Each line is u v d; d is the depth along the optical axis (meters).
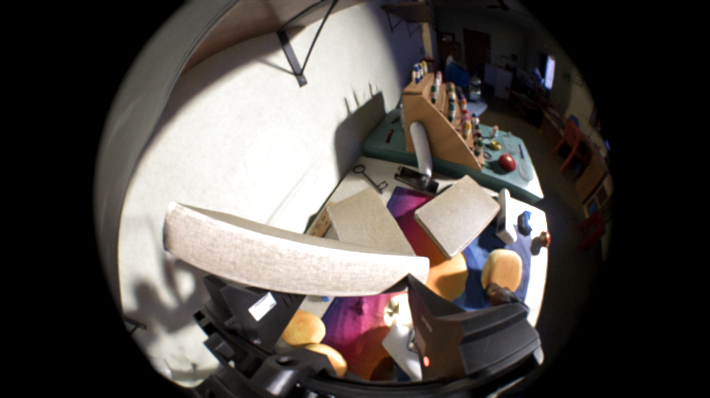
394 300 0.230
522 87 1.624
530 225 0.183
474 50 2.076
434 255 0.258
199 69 0.070
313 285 0.067
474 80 0.383
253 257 0.056
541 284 0.106
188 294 0.120
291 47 0.167
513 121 1.434
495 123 1.493
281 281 0.060
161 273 0.076
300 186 0.332
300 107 0.257
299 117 0.265
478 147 0.278
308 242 0.088
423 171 0.353
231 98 0.140
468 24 1.313
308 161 0.329
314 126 0.308
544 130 1.007
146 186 0.059
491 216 0.233
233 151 0.180
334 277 0.072
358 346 0.189
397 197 0.359
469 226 0.239
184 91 0.070
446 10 1.259
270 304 0.067
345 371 0.141
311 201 0.378
